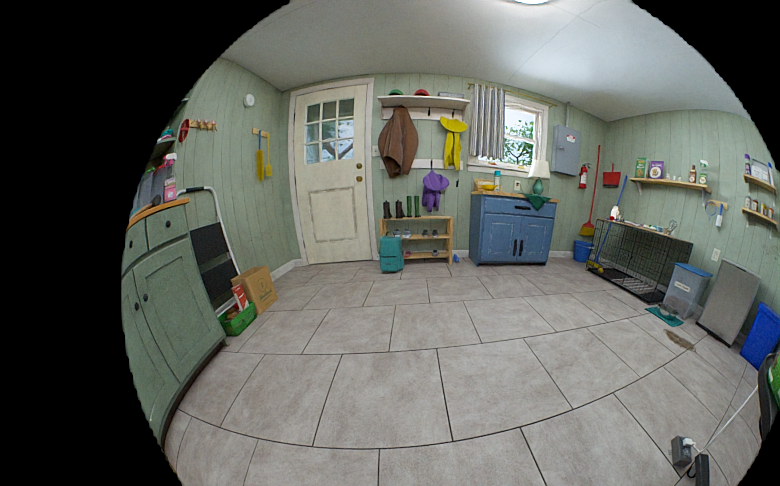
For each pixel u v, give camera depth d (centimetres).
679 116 92.9
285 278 166.3
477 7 52.5
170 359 30.0
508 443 52.9
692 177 103.5
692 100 61.4
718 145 65.9
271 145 127.1
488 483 41.6
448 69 134.4
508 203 181.0
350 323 107.8
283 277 168.6
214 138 56.8
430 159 184.0
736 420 30.3
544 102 171.8
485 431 57.0
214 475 18.7
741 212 66.7
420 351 91.5
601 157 213.2
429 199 194.1
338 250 206.5
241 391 53.3
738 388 44.5
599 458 44.0
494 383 75.7
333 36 61.4
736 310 71.5
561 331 108.7
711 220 100.9
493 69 131.1
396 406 63.9
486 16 61.3
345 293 142.2
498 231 192.0
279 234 168.3
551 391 71.1
